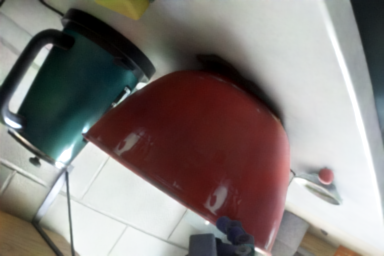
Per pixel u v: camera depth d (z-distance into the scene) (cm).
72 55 56.0
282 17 27.0
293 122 46.4
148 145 38.7
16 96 72.8
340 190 61.9
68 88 55.8
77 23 56.0
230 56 39.9
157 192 111.0
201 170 37.6
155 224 115.4
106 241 103.7
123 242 108.5
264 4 26.9
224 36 36.3
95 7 51.8
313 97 36.2
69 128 56.9
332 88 32.0
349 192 59.4
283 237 130.3
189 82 43.8
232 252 24.2
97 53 56.1
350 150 42.5
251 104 43.0
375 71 59.2
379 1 64.4
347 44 26.8
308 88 35.2
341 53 26.6
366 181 48.7
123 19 49.6
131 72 59.7
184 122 39.8
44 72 57.2
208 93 42.3
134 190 104.4
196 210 36.2
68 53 56.2
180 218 122.8
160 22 42.9
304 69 32.3
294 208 117.6
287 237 130.0
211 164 38.1
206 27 36.8
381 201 54.6
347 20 25.7
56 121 55.9
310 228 143.1
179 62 52.6
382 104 56.1
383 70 58.4
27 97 57.6
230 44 37.1
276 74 36.9
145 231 113.4
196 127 39.5
